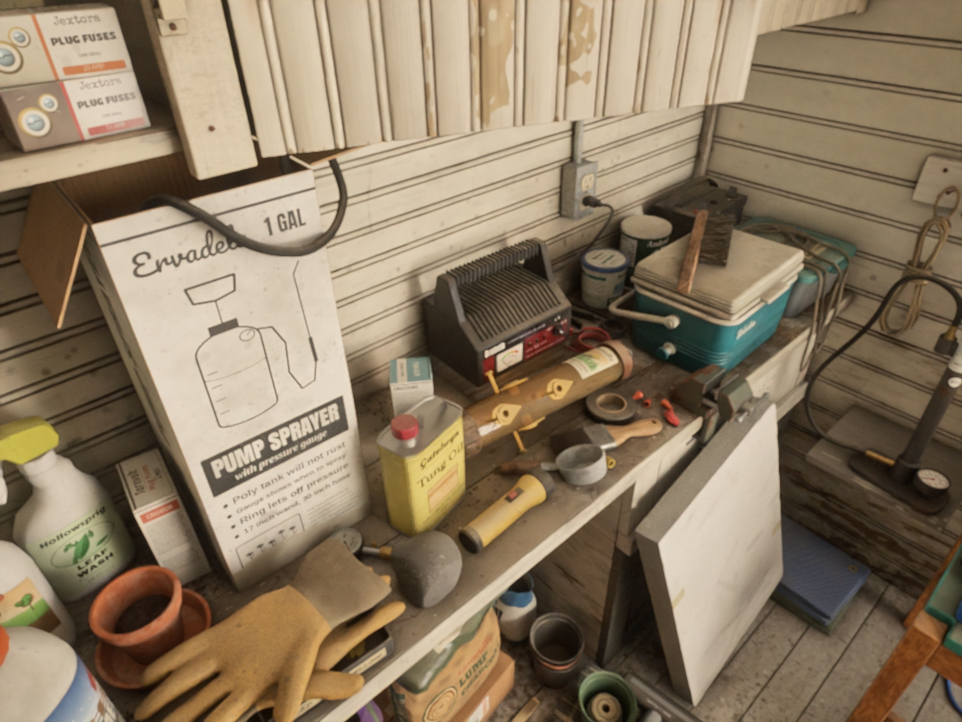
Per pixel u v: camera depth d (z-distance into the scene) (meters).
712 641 1.346
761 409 1.225
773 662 1.470
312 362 0.721
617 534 1.205
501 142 1.082
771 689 1.419
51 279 0.562
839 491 1.632
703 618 1.278
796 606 1.549
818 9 1.053
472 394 1.103
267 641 0.669
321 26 0.487
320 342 0.716
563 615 1.421
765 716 1.373
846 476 1.325
